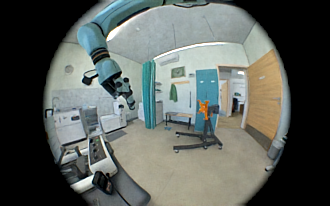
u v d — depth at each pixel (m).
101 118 1.350
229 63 1.205
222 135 1.271
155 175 0.565
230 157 0.596
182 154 0.939
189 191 0.330
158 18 0.704
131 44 1.478
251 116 0.908
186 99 2.135
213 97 1.328
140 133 1.673
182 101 2.217
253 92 0.819
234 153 0.629
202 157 0.799
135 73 2.767
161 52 2.187
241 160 0.429
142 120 2.776
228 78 2.367
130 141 1.263
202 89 1.441
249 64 0.790
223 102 3.257
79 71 0.720
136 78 2.867
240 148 0.656
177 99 2.303
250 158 0.344
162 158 0.871
